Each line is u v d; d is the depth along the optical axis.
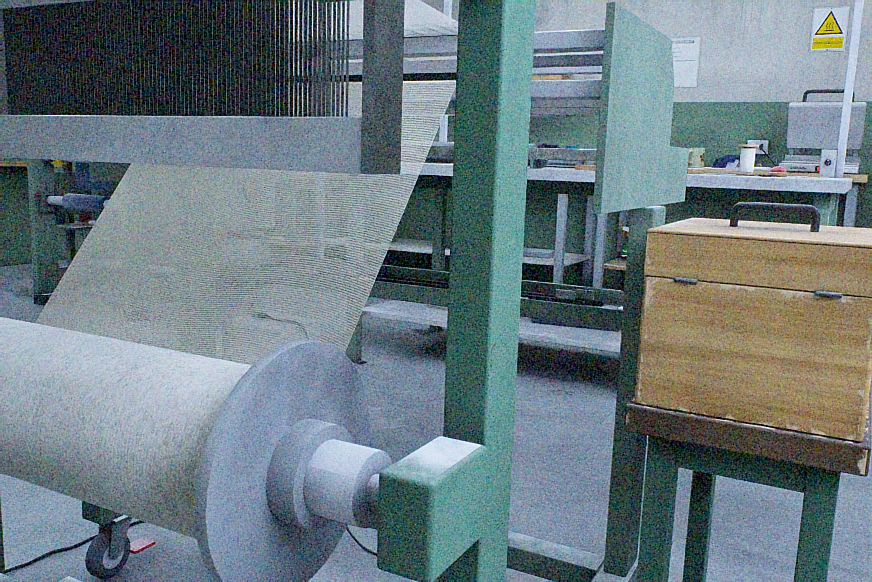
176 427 0.823
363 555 1.796
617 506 1.351
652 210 1.257
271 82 0.905
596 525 1.983
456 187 0.793
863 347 0.989
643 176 1.240
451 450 0.795
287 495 0.801
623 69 1.081
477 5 0.757
